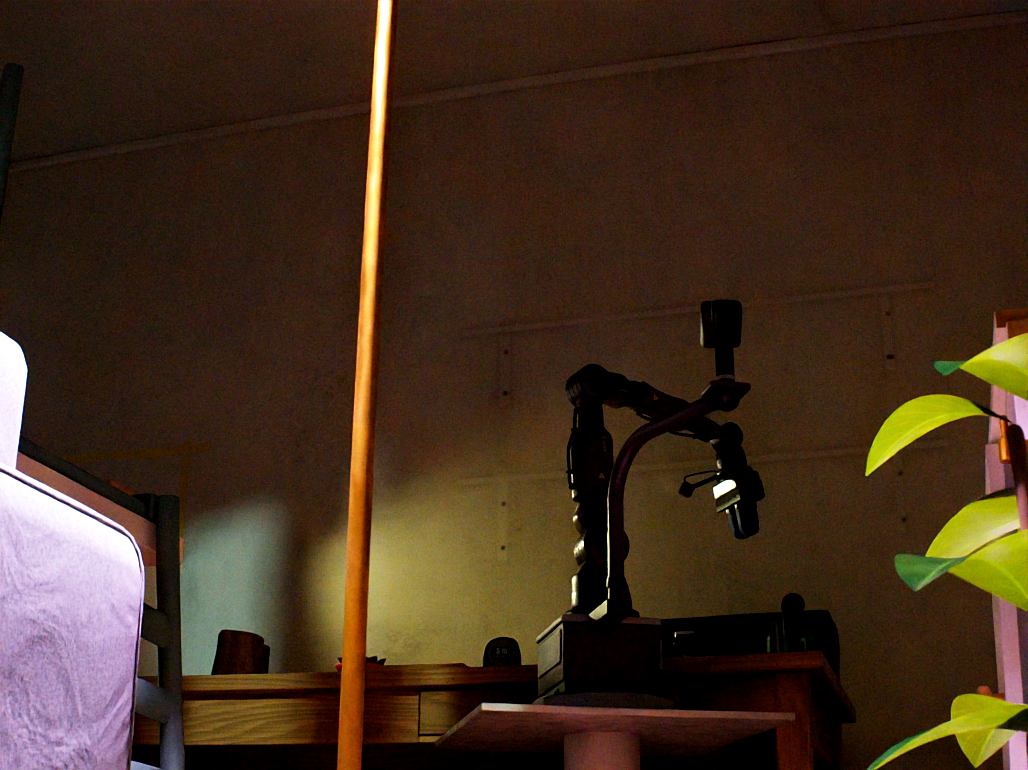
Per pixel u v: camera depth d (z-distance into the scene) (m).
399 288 3.984
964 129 3.669
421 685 2.773
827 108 3.800
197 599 3.840
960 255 3.560
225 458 3.960
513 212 3.962
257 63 4.024
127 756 1.147
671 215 3.824
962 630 3.258
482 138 4.072
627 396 2.726
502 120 4.073
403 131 4.156
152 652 3.297
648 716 2.273
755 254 3.718
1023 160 3.594
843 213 3.687
